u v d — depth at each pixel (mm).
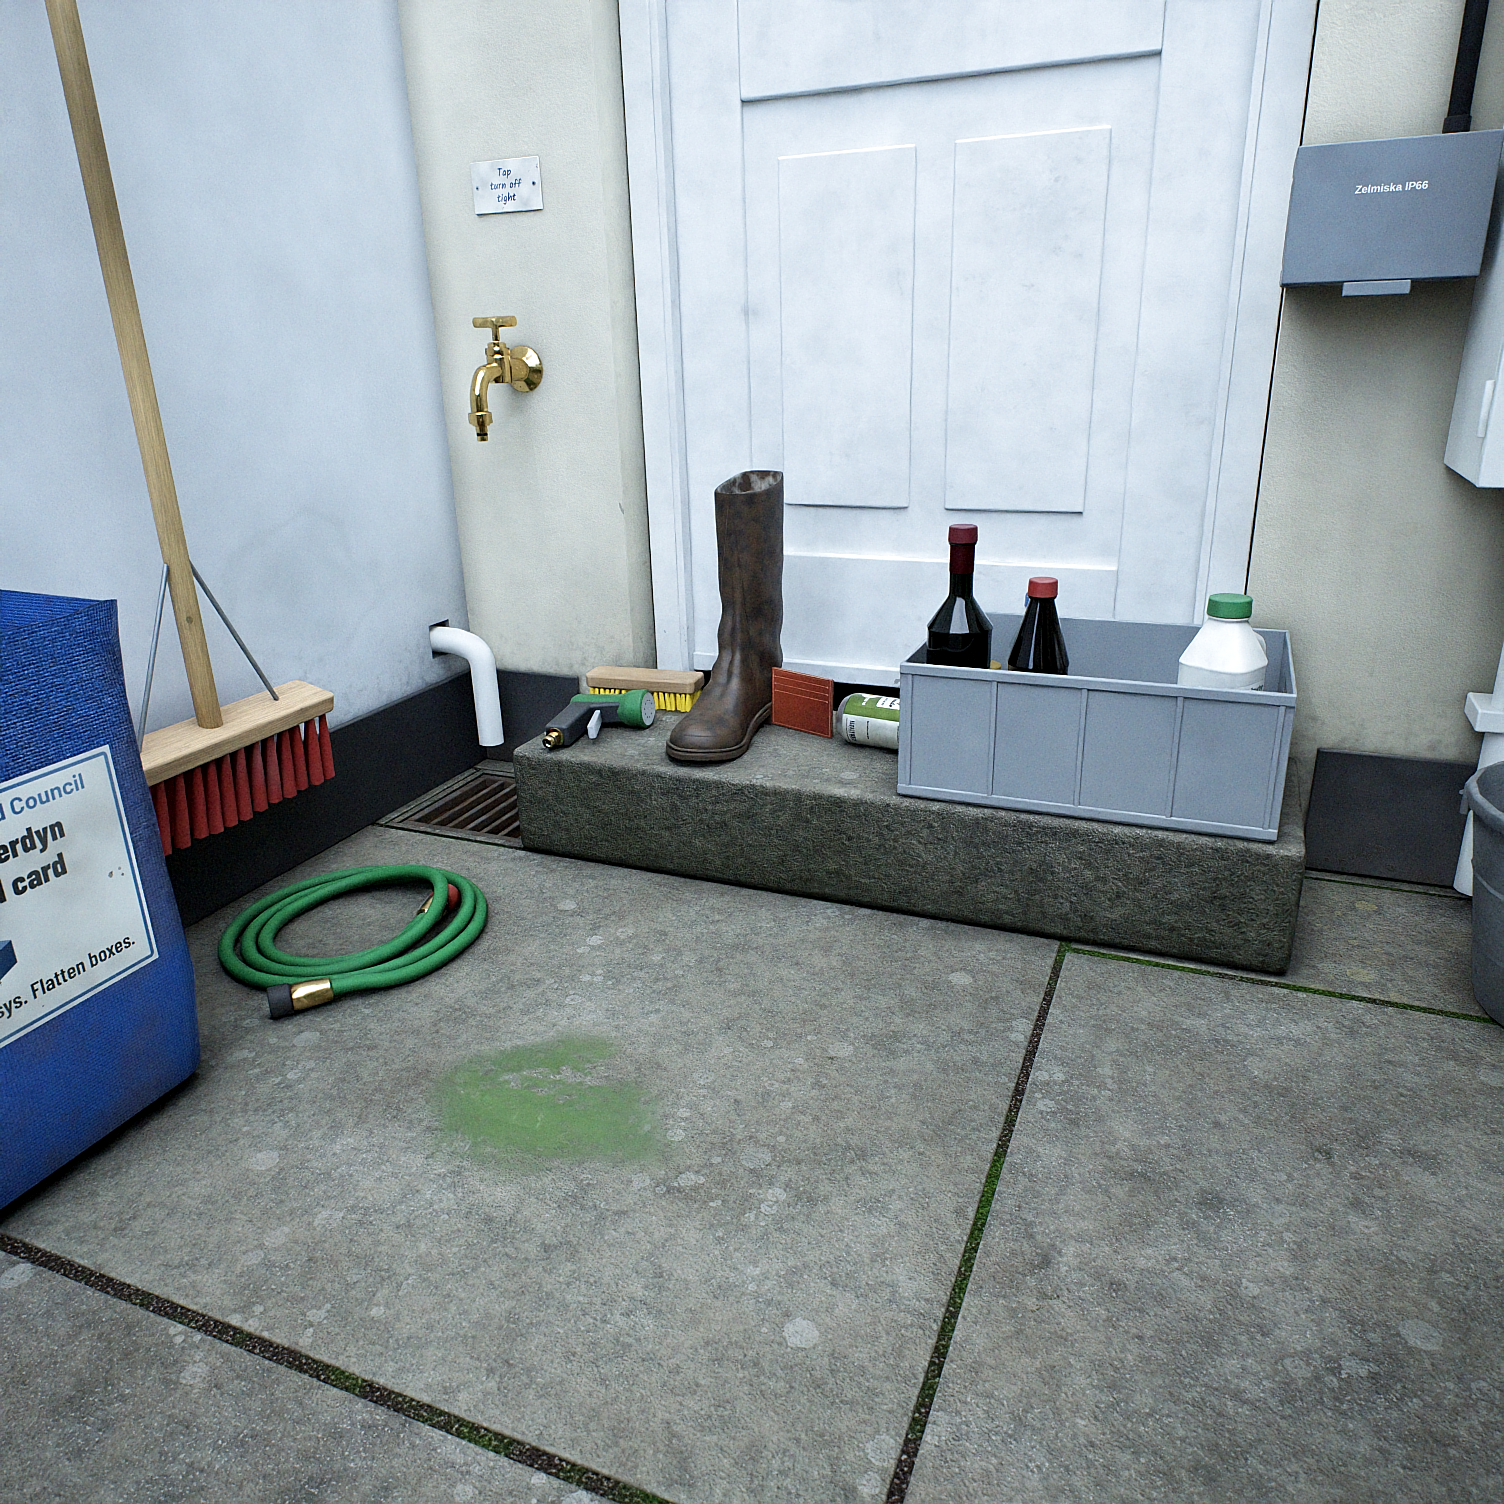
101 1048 947
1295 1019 1111
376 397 1567
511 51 1483
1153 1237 849
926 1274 821
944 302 1480
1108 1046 1078
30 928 875
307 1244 865
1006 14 1337
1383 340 1213
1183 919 1200
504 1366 756
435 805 1701
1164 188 1332
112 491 1213
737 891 1403
